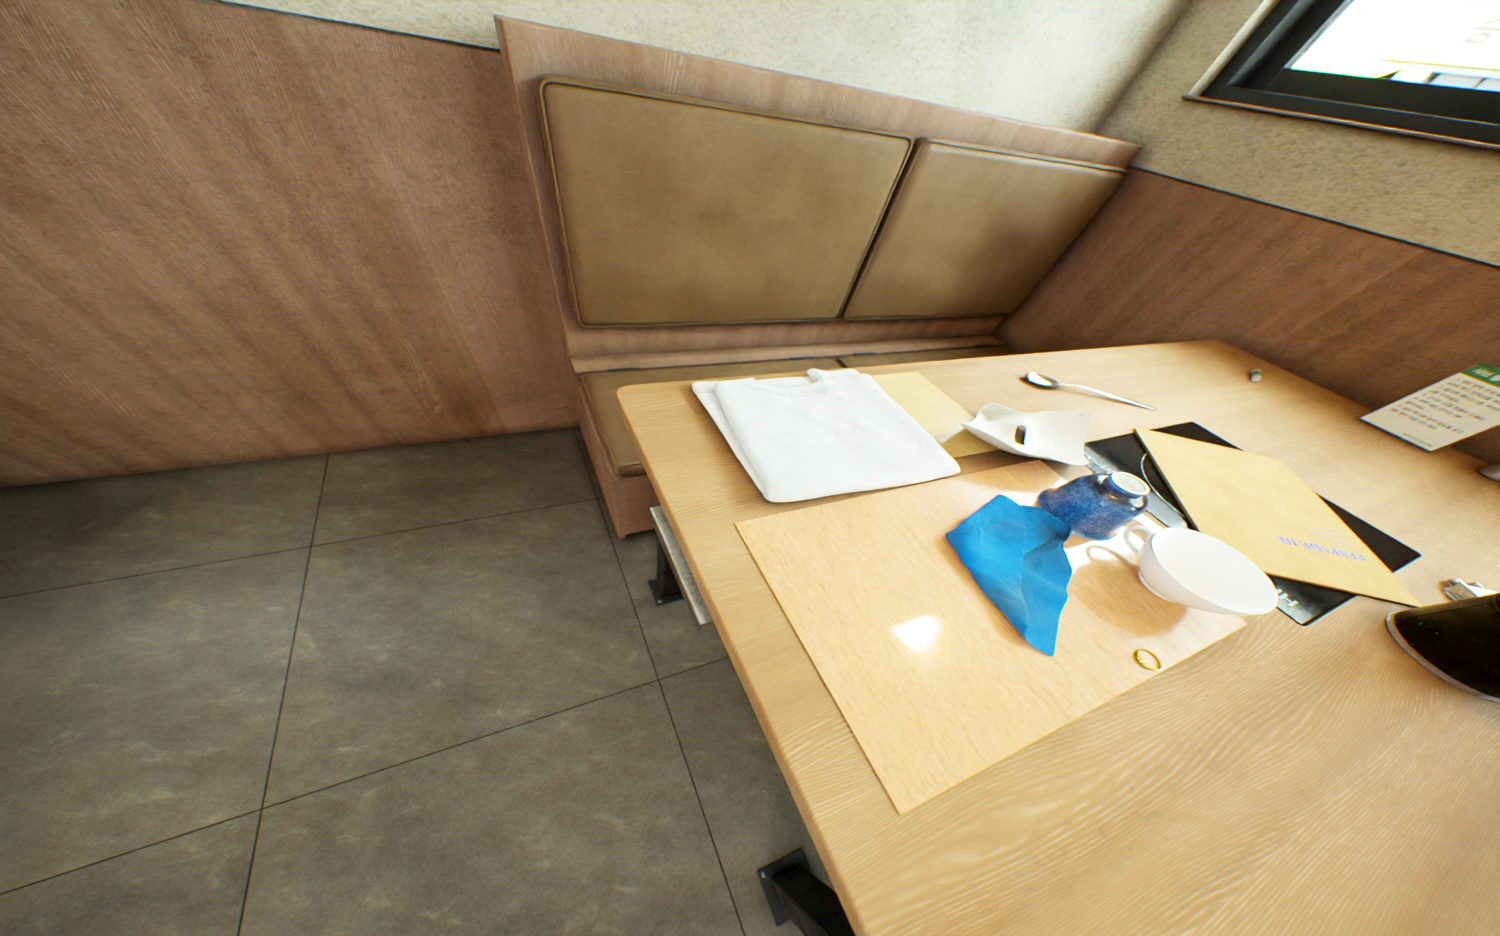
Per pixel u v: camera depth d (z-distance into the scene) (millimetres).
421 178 765
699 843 741
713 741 852
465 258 896
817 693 306
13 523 936
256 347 910
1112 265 1171
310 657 845
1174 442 629
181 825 662
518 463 1277
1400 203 778
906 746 290
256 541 991
